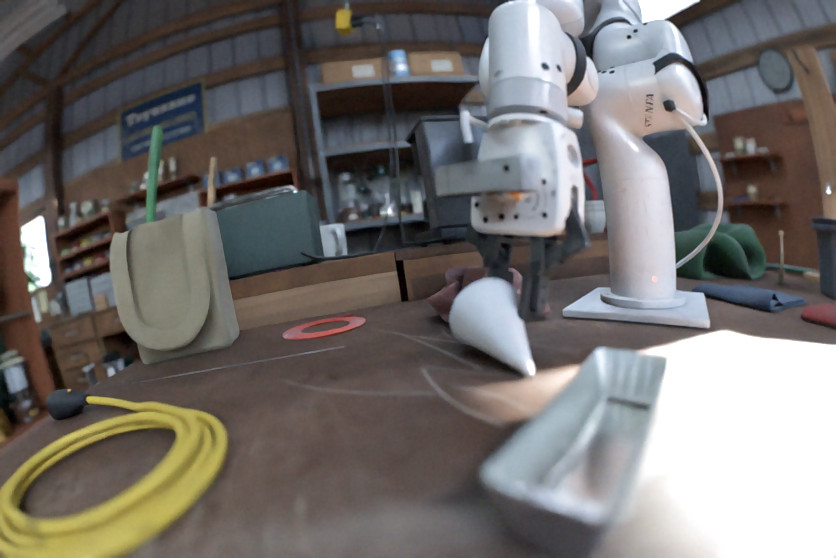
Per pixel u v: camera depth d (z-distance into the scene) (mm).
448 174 265
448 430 202
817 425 86
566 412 154
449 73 2013
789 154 909
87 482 178
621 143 309
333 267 696
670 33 209
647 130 296
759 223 1366
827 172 241
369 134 2588
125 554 118
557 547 94
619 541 95
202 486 166
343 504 152
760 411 124
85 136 2233
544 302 282
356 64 1964
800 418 99
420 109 2523
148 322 497
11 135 2017
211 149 2443
